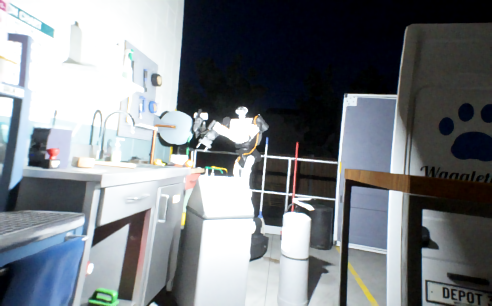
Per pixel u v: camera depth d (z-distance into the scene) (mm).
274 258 3014
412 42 1965
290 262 2043
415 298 538
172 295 2105
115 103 2197
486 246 1906
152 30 2762
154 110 2784
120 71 2042
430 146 1953
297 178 11611
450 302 1892
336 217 3733
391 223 1915
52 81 1700
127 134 2410
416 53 1973
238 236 1869
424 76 1965
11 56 1485
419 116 1964
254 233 3097
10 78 1484
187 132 2886
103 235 1690
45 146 1269
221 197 1873
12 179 1108
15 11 1502
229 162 11916
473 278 1881
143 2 2592
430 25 1979
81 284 1155
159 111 3002
